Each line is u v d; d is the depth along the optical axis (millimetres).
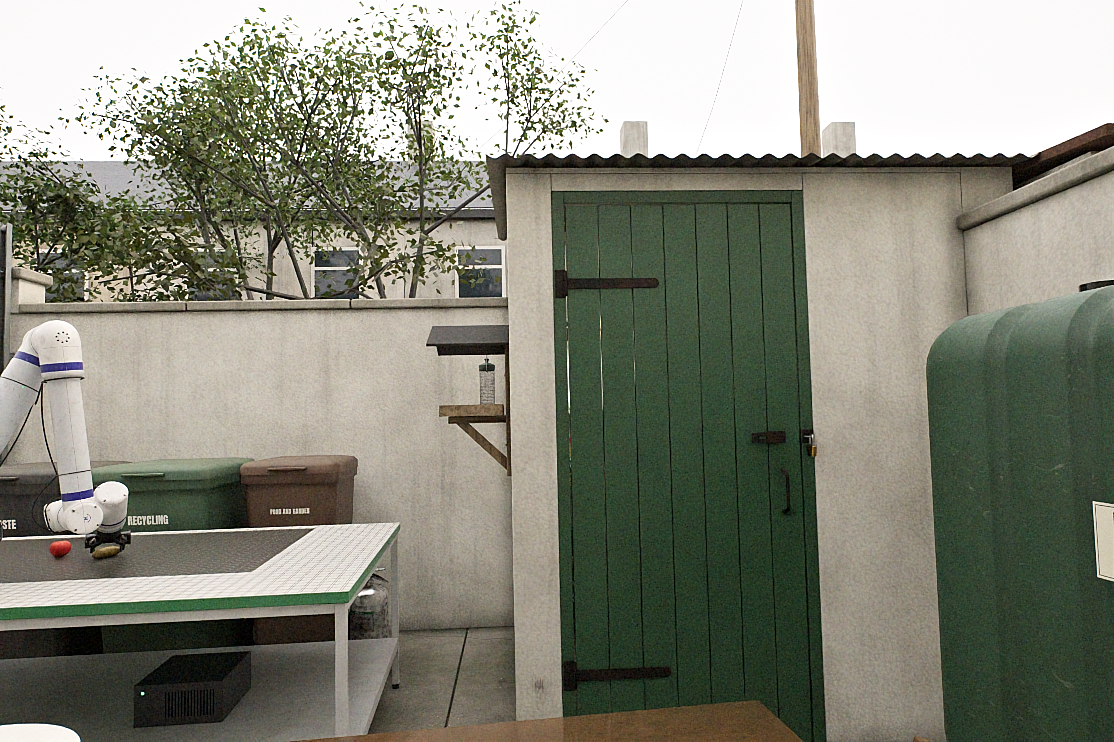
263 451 4084
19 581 2216
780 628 2501
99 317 4072
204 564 2415
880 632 2519
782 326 2564
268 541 2846
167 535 3056
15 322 4043
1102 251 2009
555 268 2526
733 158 2474
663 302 2543
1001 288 2427
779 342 2560
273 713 2414
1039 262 2250
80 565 2447
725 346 2547
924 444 2568
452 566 4110
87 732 2299
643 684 2463
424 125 9274
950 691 1532
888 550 2538
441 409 2681
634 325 2532
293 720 2355
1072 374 1190
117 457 4034
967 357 1456
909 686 2514
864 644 2513
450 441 4150
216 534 3053
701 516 2507
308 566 2347
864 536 2536
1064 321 1215
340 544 2745
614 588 2475
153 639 3294
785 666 2494
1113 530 1105
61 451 2232
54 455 4014
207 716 2349
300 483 3468
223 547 2734
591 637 2461
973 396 1436
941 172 2635
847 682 2502
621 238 2548
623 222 2551
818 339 2567
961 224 2589
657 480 2505
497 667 3449
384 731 2773
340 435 4115
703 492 2513
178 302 4075
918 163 2646
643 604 2477
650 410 2518
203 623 3315
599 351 2520
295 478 3459
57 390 2227
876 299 2589
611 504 2491
